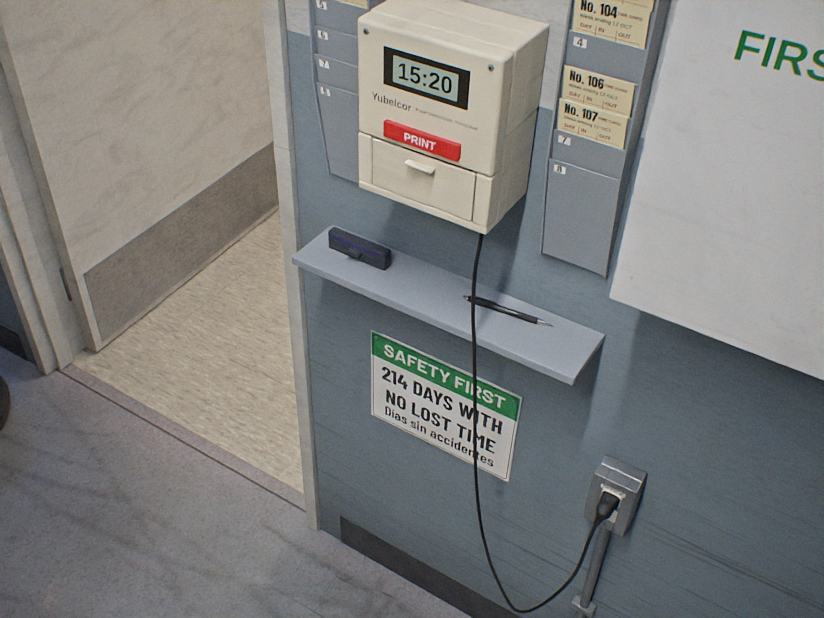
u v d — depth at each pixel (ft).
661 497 4.564
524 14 3.466
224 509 6.962
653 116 2.869
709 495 4.369
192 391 7.925
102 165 7.449
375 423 5.622
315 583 6.483
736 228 2.930
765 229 2.875
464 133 3.451
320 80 4.115
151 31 7.397
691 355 3.948
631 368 4.185
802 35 2.486
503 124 3.397
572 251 3.931
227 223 9.318
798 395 3.756
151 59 7.511
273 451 7.422
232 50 8.400
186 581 6.469
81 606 6.296
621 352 4.164
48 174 6.973
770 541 4.316
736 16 2.554
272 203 9.940
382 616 6.295
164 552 6.651
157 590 6.407
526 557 5.533
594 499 4.620
